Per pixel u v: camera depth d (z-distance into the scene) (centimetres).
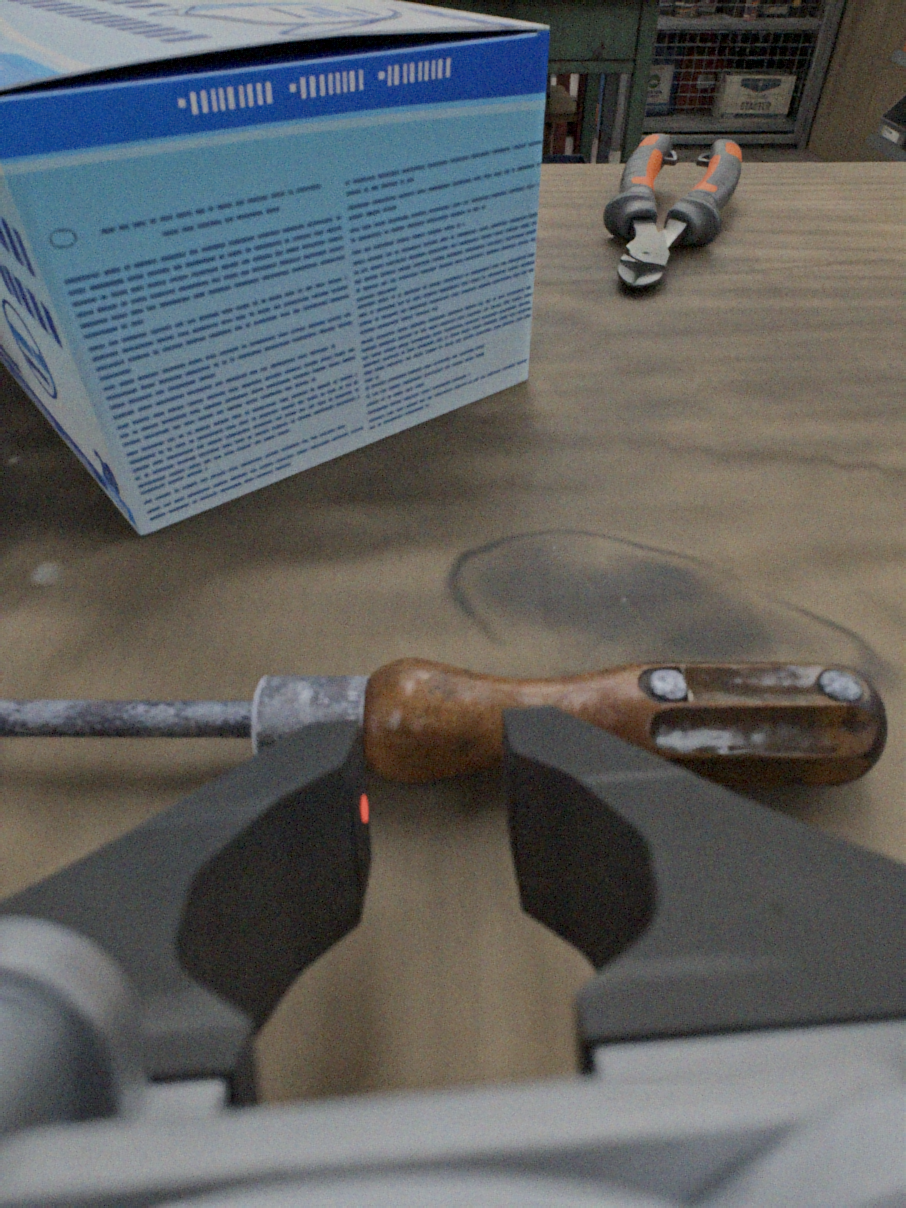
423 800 16.8
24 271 19.2
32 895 7.7
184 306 20.4
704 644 20.1
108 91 16.8
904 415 29.0
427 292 25.2
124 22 21.0
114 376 20.2
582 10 172.7
